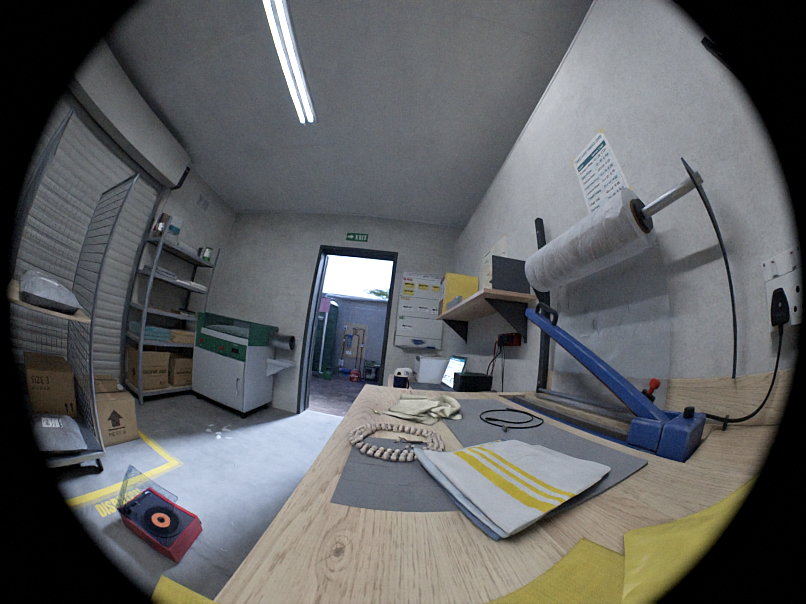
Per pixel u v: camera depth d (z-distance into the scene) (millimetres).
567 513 107
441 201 2473
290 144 1676
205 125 1204
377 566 75
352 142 1696
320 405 2868
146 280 1366
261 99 1126
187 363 1743
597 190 562
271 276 2677
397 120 1443
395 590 54
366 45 817
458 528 119
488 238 1682
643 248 315
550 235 879
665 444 124
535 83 896
